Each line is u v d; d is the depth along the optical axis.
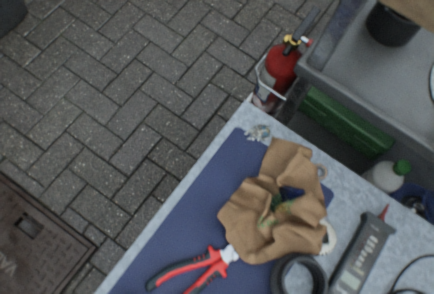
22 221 1.465
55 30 1.712
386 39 0.760
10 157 1.503
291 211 0.632
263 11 1.845
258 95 1.306
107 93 1.630
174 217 0.680
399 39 0.751
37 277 1.369
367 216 0.688
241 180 0.713
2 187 1.463
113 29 1.739
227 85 1.692
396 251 0.697
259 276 0.659
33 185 1.474
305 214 0.613
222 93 1.677
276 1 1.871
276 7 1.859
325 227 0.622
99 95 1.624
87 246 1.417
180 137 1.593
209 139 1.600
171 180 1.528
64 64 1.658
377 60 0.761
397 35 0.742
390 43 0.765
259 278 0.658
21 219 1.454
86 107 1.601
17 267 1.374
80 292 1.364
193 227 0.677
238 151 0.732
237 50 1.760
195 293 0.628
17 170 1.488
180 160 1.559
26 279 1.364
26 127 1.549
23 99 1.591
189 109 1.637
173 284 0.643
